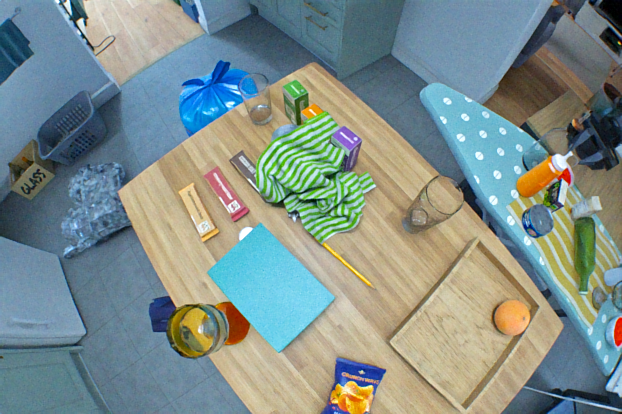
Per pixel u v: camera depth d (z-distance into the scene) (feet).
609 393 1.345
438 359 1.579
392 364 1.599
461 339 1.617
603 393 3.402
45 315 3.338
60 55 4.392
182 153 2.152
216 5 6.360
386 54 6.528
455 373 1.537
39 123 5.085
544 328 1.610
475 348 1.588
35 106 4.699
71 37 4.300
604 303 1.707
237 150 2.149
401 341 1.633
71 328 3.788
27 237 4.929
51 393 2.649
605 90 5.253
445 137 2.345
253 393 1.543
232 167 2.097
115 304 4.486
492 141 2.290
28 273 3.470
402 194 2.005
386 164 2.092
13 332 2.434
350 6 4.366
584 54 7.313
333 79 2.401
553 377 3.790
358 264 1.835
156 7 7.865
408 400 1.508
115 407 3.762
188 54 6.726
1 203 5.271
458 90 5.619
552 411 3.049
